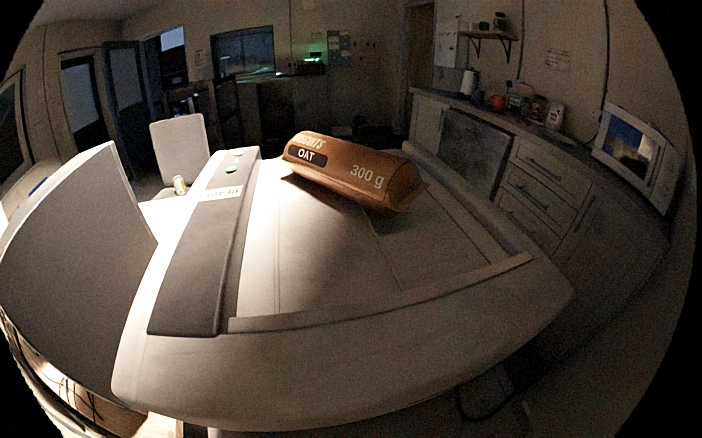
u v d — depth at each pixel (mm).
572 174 580
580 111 764
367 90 3163
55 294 96
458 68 1664
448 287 142
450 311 126
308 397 88
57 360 60
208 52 2357
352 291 174
